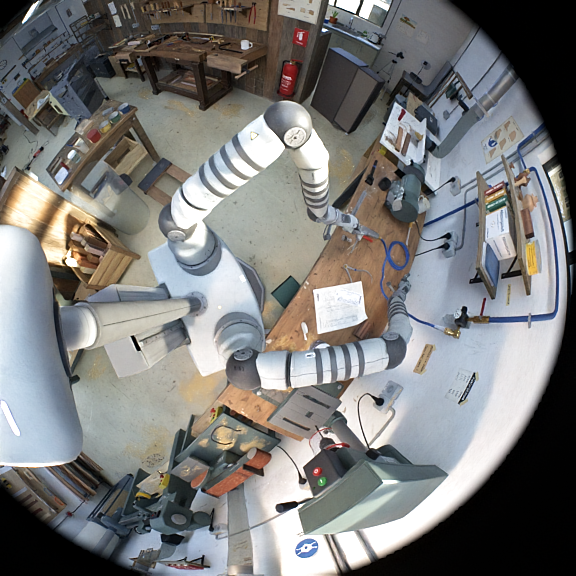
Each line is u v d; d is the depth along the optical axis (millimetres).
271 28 1139
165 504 537
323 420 559
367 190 1027
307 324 902
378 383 732
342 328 888
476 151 585
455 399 290
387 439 433
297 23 966
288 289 1769
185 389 1605
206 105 2084
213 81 2024
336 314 908
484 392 185
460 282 565
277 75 1731
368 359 394
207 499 816
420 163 958
